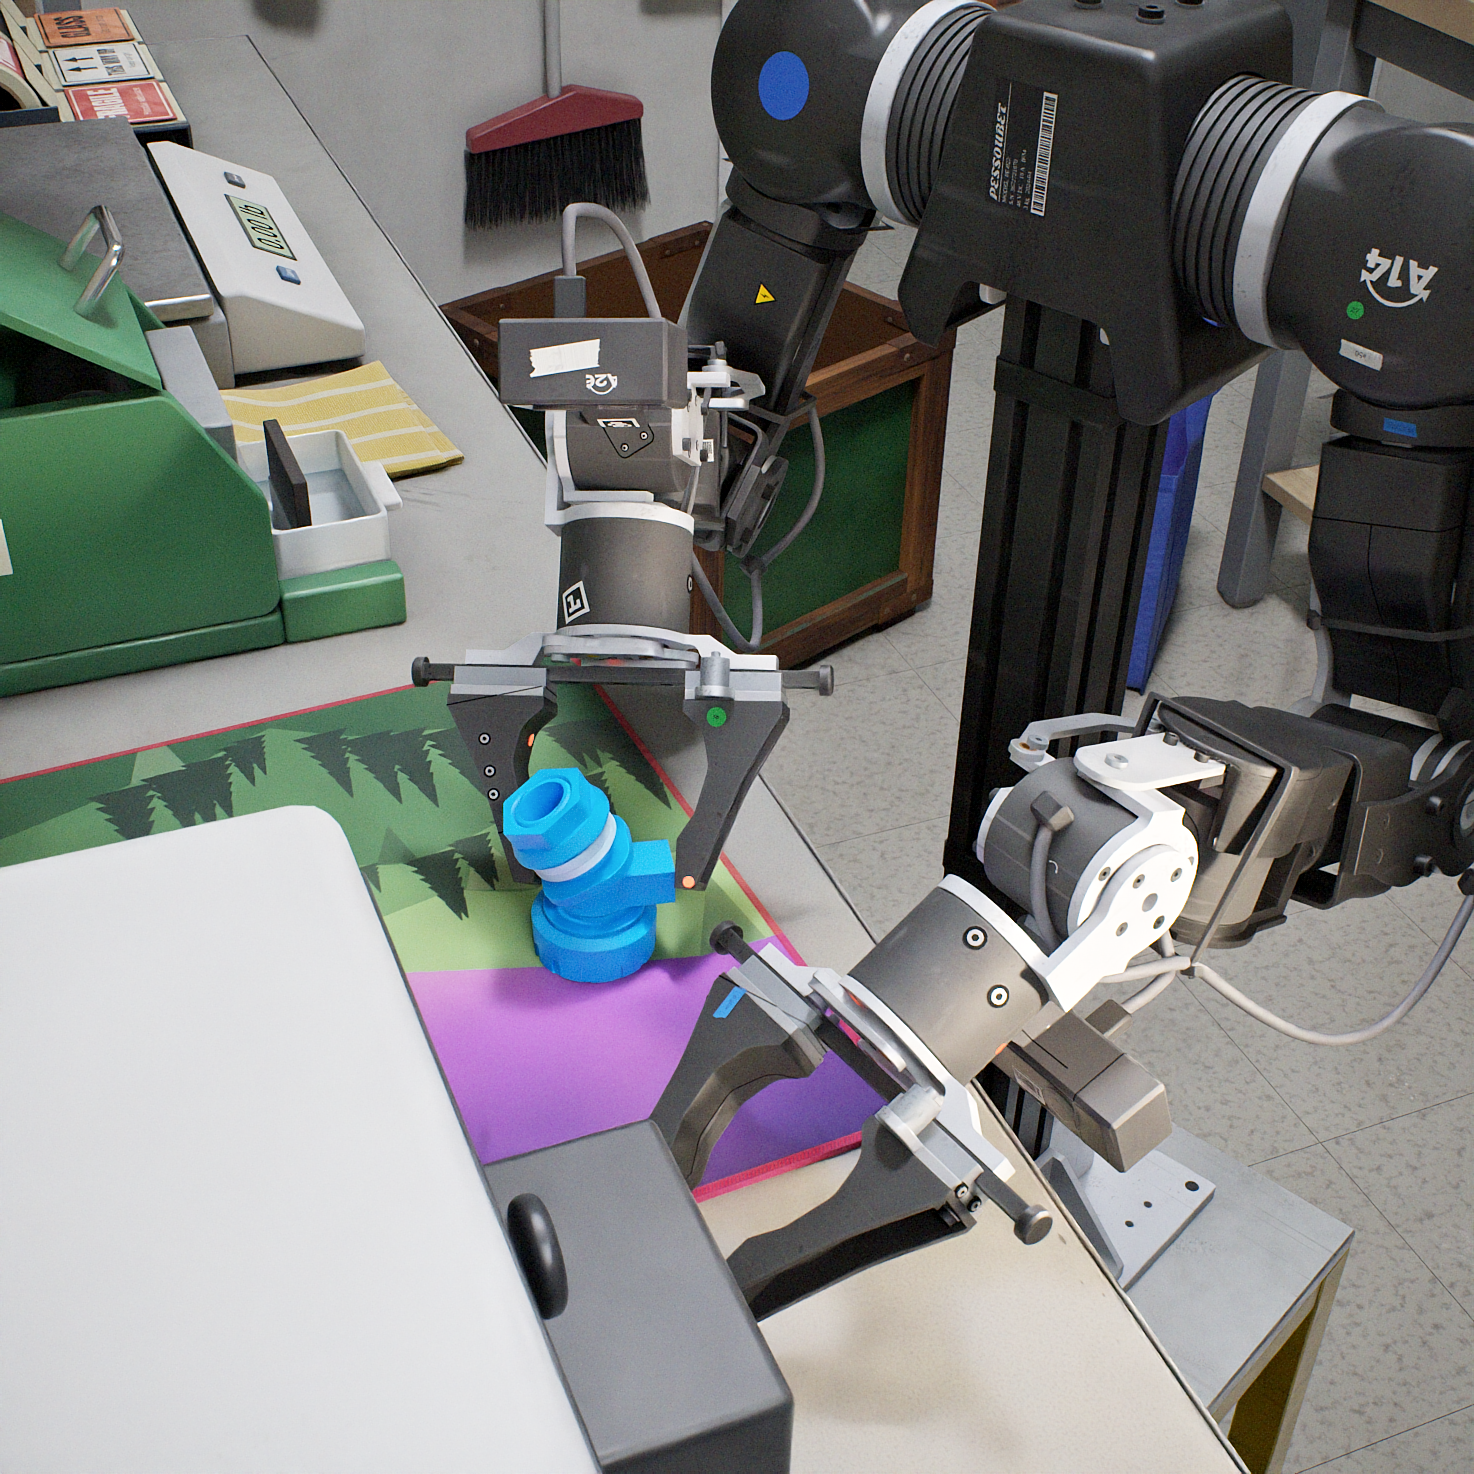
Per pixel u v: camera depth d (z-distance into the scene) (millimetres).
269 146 1647
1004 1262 706
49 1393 340
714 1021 703
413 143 3013
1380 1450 1678
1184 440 2720
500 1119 752
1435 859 805
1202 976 729
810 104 895
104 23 1752
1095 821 668
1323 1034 758
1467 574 780
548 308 2642
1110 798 676
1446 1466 1666
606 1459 451
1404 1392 1726
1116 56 770
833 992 677
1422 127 728
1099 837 663
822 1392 659
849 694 2596
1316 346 771
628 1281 492
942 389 2565
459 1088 764
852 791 2423
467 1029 791
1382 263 742
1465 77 2172
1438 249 727
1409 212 731
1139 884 664
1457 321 729
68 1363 345
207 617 998
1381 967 2179
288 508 1047
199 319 1219
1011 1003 664
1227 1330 1201
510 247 3168
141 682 995
